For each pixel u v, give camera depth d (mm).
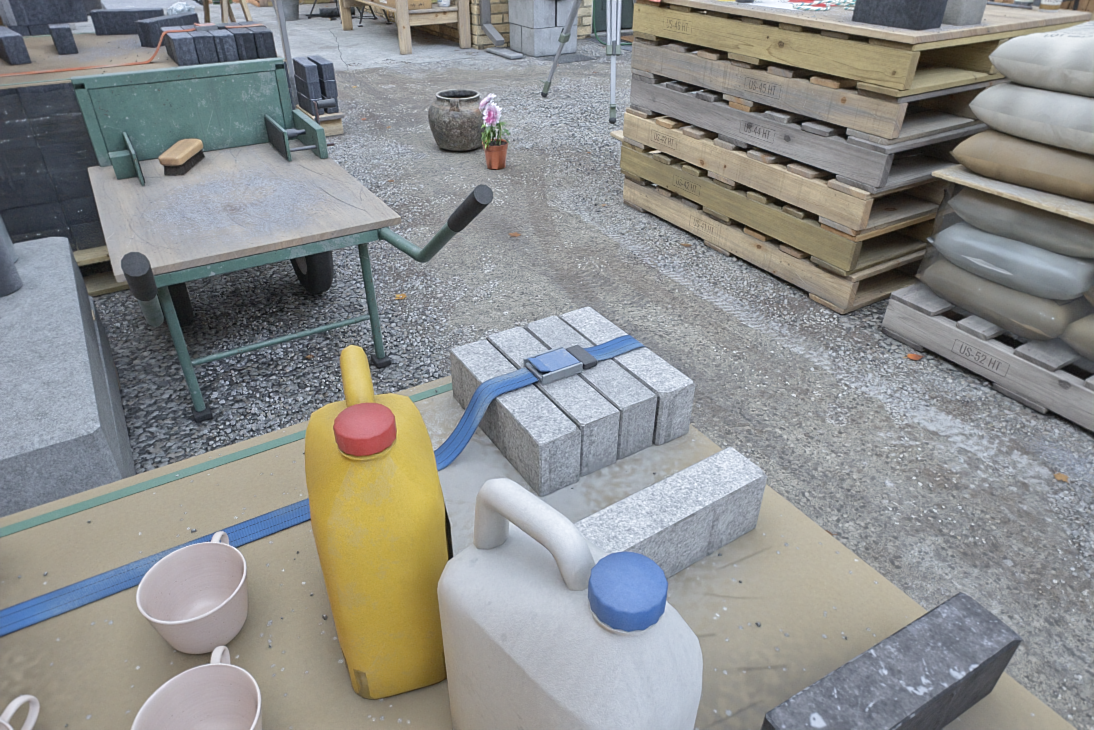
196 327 2072
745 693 640
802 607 717
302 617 706
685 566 755
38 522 810
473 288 2277
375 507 523
